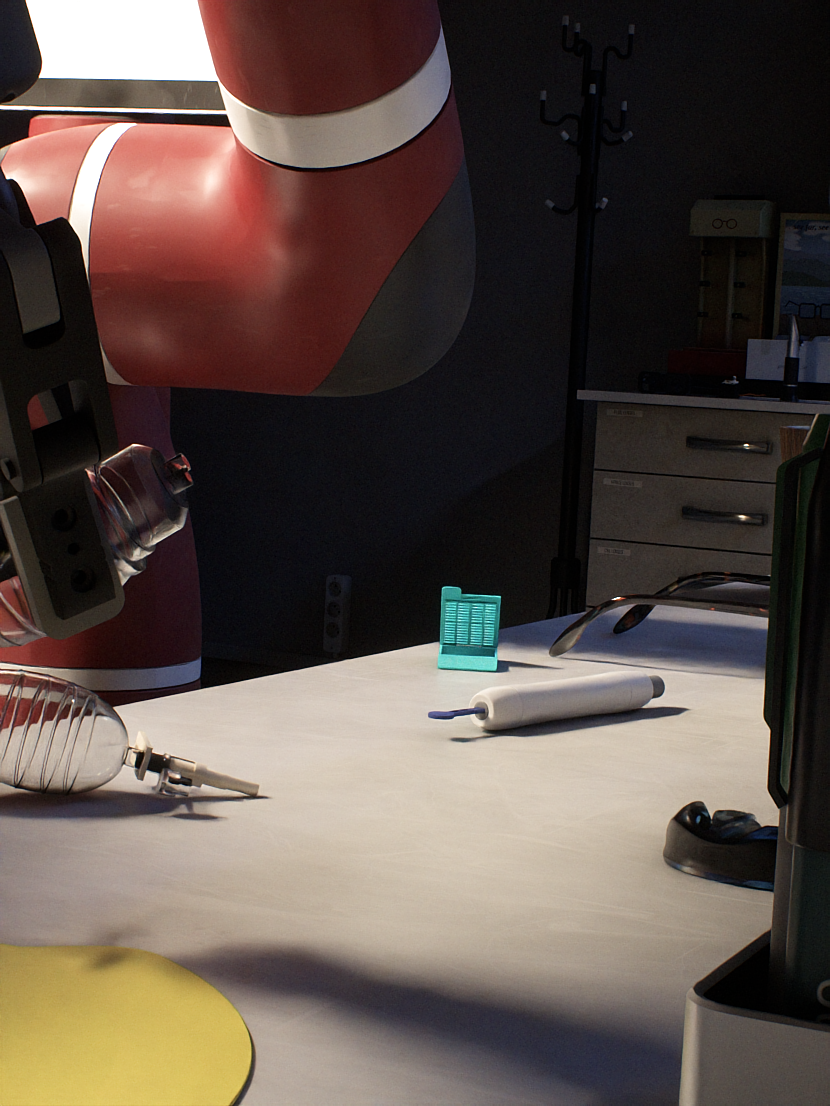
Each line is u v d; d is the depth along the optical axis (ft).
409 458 17.913
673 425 14.700
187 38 3.890
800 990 0.842
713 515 14.475
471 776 2.553
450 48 17.506
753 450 14.348
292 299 3.465
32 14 3.969
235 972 1.715
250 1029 1.576
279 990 1.674
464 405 17.643
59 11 3.954
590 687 2.982
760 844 2.069
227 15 3.105
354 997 1.666
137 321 3.571
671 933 1.900
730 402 14.412
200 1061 1.489
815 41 16.082
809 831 0.832
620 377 16.982
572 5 16.982
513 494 17.483
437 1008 1.649
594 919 1.934
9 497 1.665
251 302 3.498
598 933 1.887
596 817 2.362
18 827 2.173
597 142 15.983
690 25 16.534
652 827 2.326
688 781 2.591
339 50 3.106
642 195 16.803
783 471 0.887
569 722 2.964
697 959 1.821
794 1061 0.825
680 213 16.665
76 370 1.577
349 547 18.236
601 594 15.027
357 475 18.157
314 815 2.299
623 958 1.813
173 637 4.015
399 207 3.343
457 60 17.483
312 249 3.391
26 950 1.730
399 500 17.982
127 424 3.934
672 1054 1.569
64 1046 1.497
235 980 1.694
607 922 1.926
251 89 3.191
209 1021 1.577
